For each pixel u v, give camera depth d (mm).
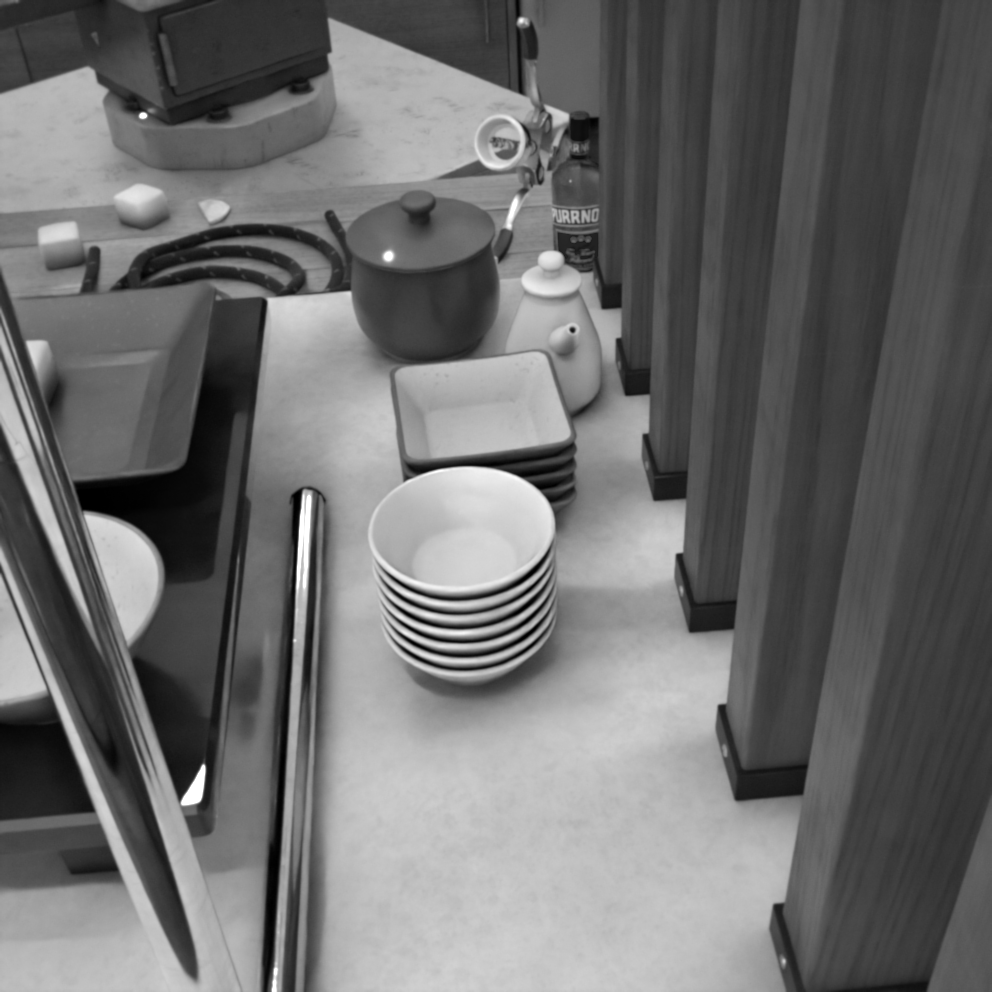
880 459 340
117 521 537
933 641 355
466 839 554
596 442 767
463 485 611
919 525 326
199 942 338
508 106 1376
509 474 604
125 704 280
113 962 516
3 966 517
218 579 578
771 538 468
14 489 236
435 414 711
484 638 575
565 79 2898
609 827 555
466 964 508
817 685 521
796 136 392
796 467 446
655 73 673
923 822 410
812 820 442
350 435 783
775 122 474
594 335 764
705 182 602
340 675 631
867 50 352
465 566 595
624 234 765
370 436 782
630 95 699
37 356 664
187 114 1263
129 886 322
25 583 251
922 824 411
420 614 562
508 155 1307
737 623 538
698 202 608
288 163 1290
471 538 610
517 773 580
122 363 701
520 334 756
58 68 2752
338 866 546
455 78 1443
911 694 369
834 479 451
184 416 623
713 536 605
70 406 672
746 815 557
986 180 265
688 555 641
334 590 678
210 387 697
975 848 297
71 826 481
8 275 1060
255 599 675
